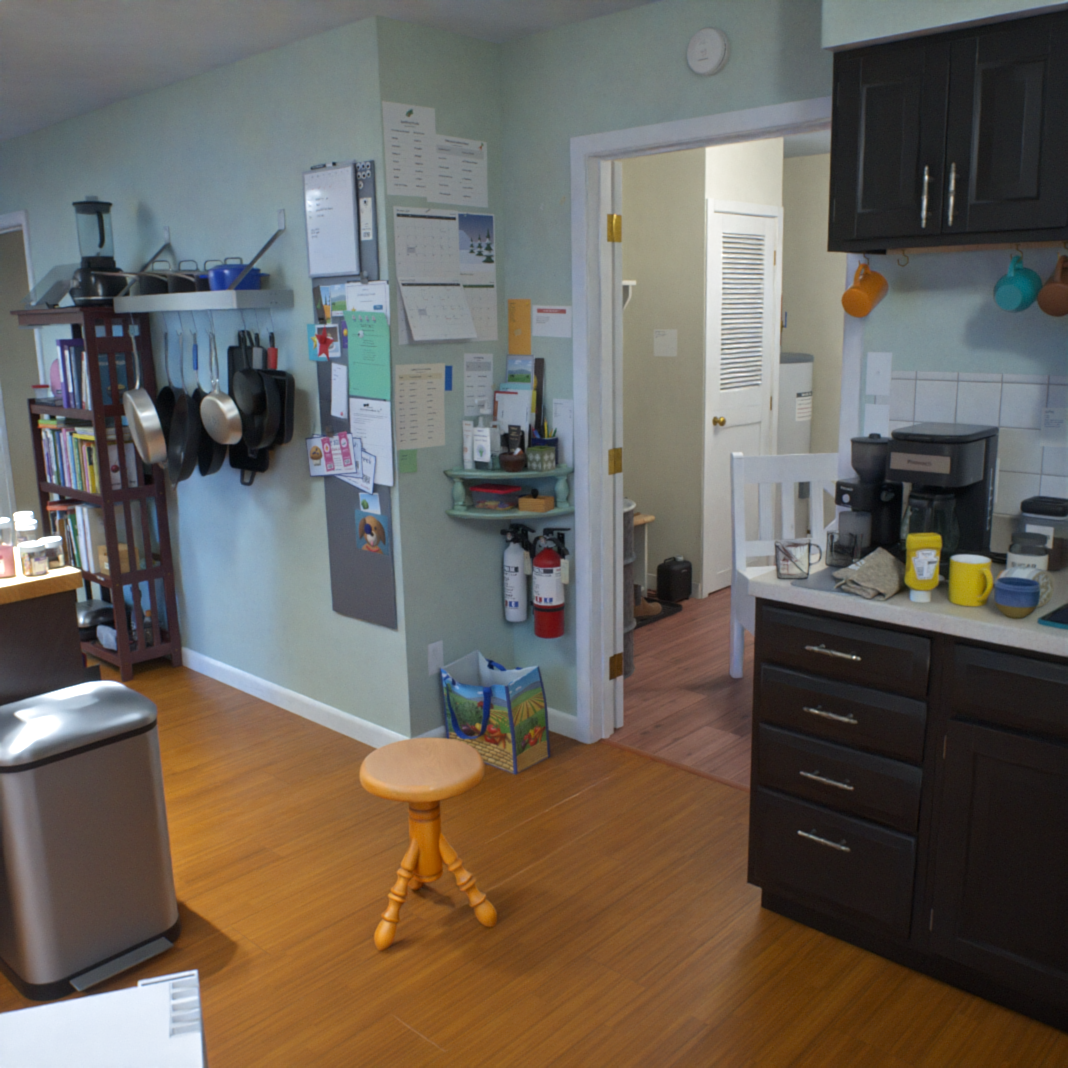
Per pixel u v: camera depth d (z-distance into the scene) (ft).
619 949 8.364
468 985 7.953
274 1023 7.555
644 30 10.186
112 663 15.574
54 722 7.762
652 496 18.714
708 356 17.492
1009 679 6.799
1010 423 8.455
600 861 9.715
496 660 12.817
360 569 11.960
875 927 7.888
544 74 11.131
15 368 18.706
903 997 7.682
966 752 7.087
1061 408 8.164
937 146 7.450
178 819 10.686
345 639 12.480
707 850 9.867
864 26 7.548
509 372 12.190
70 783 7.699
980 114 7.236
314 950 8.430
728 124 9.684
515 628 12.943
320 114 11.114
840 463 9.515
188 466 12.468
